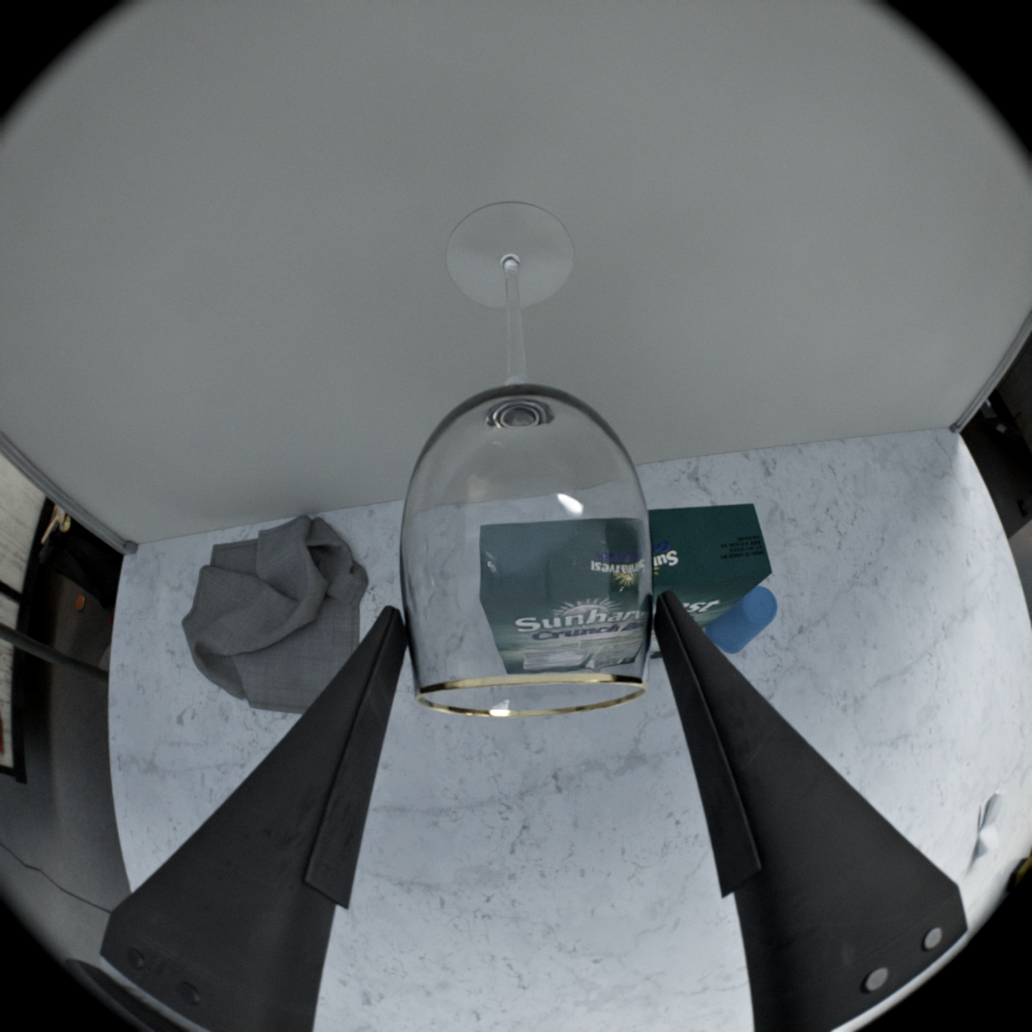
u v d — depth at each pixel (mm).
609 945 346
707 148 256
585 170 281
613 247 350
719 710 73
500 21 161
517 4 148
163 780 455
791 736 62
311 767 67
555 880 404
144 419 419
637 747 481
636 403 548
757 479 649
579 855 419
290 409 469
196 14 82
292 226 285
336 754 72
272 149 220
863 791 392
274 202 261
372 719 86
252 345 380
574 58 191
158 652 559
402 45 170
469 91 213
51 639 1309
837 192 269
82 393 349
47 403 335
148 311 304
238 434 484
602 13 153
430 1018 284
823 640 515
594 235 338
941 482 618
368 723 83
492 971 334
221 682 522
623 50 182
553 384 502
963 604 492
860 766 413
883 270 345
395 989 313
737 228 327
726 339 459
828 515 608
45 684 1191
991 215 196
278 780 63
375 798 465
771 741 62
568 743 491
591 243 345
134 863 364
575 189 297
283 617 569
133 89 114
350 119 217
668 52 178
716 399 555
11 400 298
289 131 211
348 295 359
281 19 122
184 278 291
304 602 548
